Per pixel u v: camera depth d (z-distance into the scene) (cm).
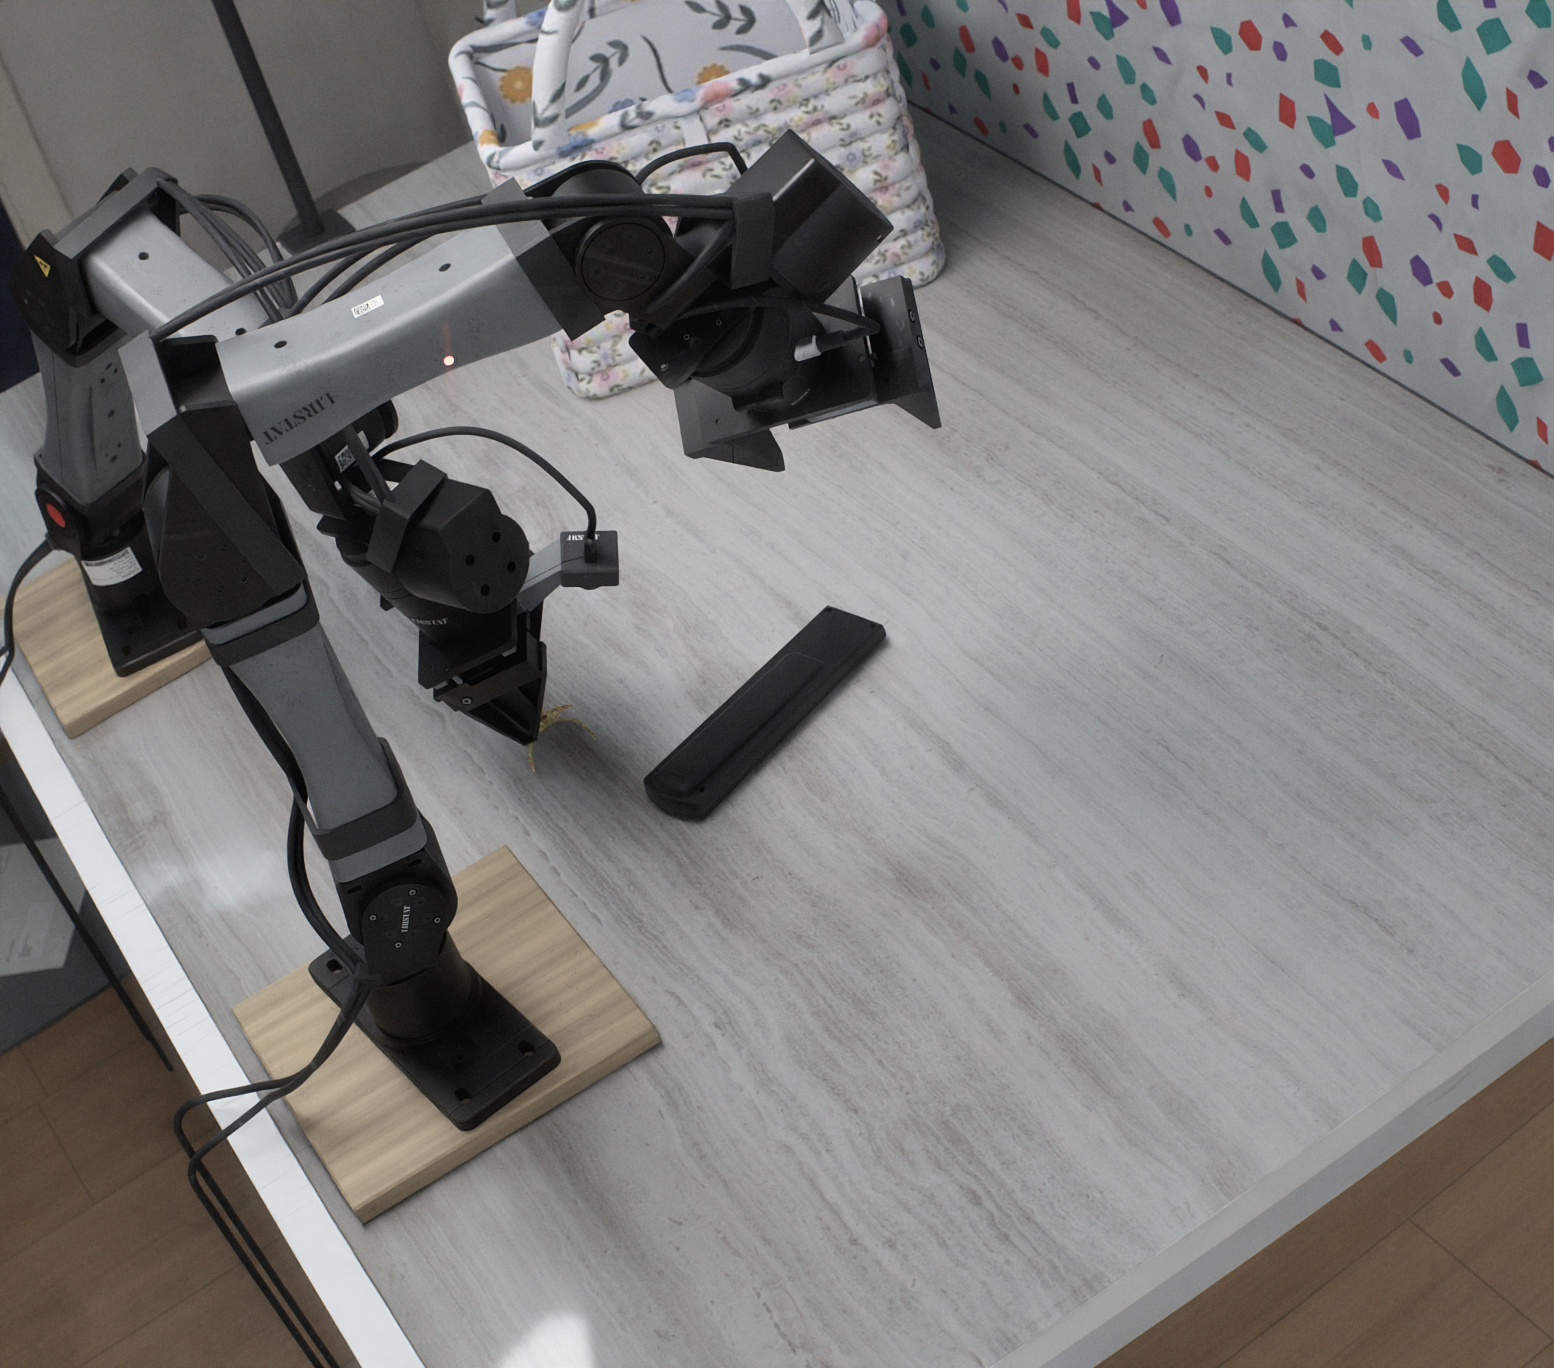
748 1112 145.0
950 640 171.1
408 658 184.0
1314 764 154.4
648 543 187.2
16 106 293.7
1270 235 184.5
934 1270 133.7
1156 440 181.8
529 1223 142.6
